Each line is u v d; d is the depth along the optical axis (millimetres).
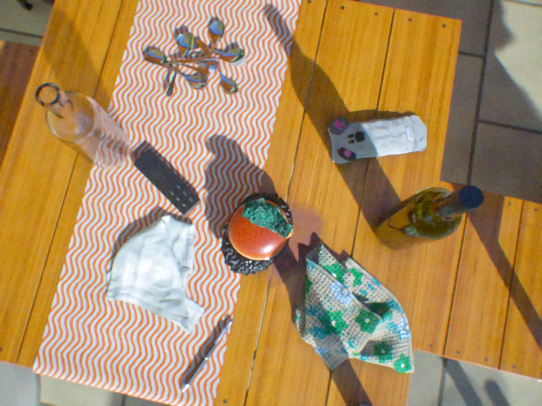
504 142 1556
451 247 1045
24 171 811
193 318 758
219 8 865
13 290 773
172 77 840
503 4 1652
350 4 864
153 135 819
